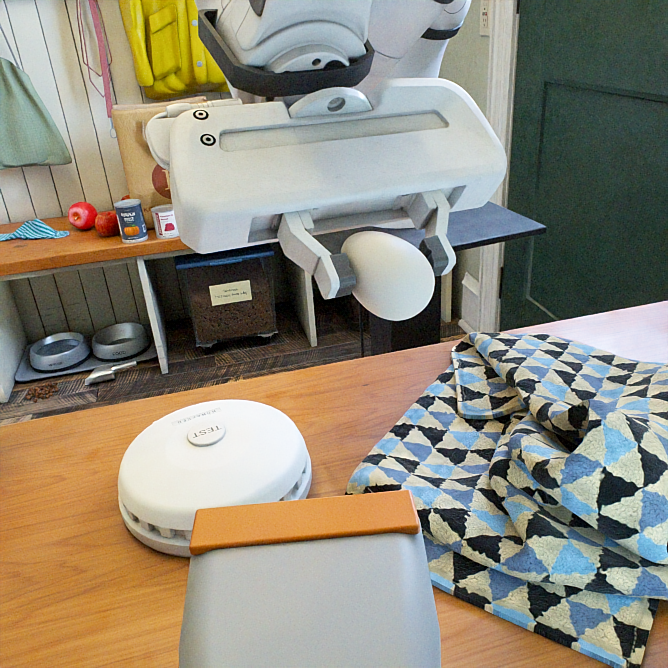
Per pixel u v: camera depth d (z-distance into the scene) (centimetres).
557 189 159.7
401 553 16.1
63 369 213.6
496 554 35.1
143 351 221.6
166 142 34.3
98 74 197.0
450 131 38.2
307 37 36.4
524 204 174.3
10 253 185.9
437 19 84.3
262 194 32.4
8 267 180.0
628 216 135.7
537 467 36.2
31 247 189.6
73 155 210.5
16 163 201.2
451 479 41.9
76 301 232.1
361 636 14.0
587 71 138.8
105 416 53.1
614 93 132.6
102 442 49.8
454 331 222.4
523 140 169.1
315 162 34.4
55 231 199.1
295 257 34.0
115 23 197.0
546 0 148.7
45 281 226.1
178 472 39.9
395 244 33.0
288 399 53.6
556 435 43.4
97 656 33.1
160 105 195.6
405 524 16.9
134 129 183.1
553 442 41.7
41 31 193.0
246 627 14.4
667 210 124.3
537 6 152.5
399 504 17.5
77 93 202.8
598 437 34.5
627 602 33.5
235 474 39.6
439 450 45.4
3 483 46.2
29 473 47.0
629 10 123.4
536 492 38.4
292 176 33.5
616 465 34.0
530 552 34.1
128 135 183.6
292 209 33.1
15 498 44.6
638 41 122.5
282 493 39.7
